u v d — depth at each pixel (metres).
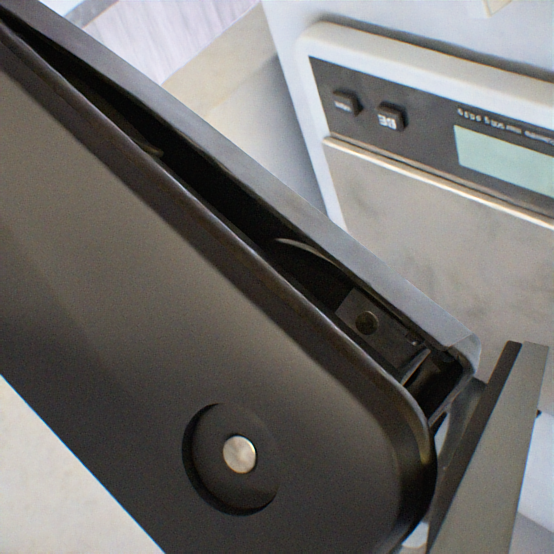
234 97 0.520
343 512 0.092
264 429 0.097
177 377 0.100
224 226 0.102
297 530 0.095
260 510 0.097
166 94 0.140
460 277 0.495
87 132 0.104
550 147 0.385
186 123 0.133
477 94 0.394
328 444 0.092
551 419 0.592
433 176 0.454
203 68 0.541
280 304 0.096
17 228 0.108
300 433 0.093
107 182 0.101
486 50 0.402
